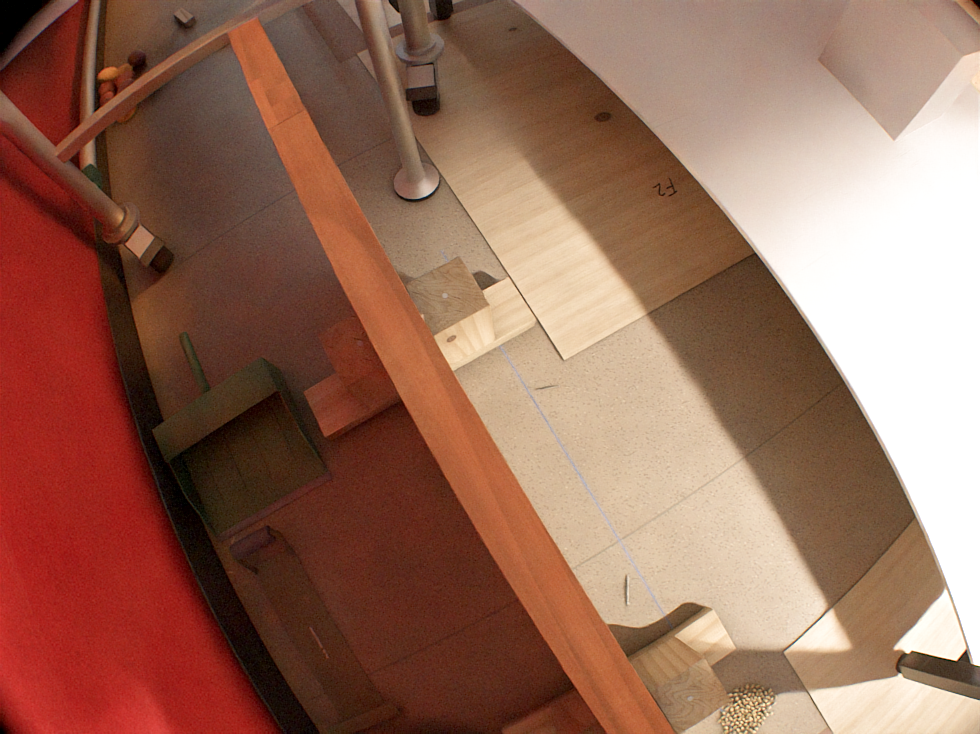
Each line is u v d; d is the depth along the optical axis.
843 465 0.924
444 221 1.034
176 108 1.138
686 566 0.891
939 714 0.781
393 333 0.357
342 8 1.199
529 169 1.055
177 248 1.036
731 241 1.020
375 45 0.654
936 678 0.672
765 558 0.890
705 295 0.998
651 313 0.990
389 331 0.358
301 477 0.927
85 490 0.601
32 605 0.382
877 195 0.794
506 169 1.055
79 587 0.486
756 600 0.874
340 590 0.886
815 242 0.768
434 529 0.910
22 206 0.638
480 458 0.339
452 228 1.030
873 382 0.718
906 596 0.856
